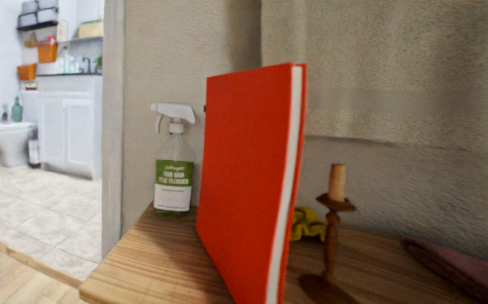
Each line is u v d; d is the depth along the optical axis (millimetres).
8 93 2724
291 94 197
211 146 400
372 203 425
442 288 313
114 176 664
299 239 382
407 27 347
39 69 2765
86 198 1634
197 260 350
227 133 337
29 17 2588
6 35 2636
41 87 2132
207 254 364
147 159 638
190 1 571
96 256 987
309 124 403
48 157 2136
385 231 421
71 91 2001
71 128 2018
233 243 284
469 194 385
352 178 435
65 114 2029
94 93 1926
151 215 519
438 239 400
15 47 2779
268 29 430
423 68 343
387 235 420
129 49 646
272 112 225
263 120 242
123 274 322
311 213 410
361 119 368
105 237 695
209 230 375
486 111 316
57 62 2647
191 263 344
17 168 2209
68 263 925
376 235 399
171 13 593
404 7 345
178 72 594
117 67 645
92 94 1909
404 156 405
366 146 424
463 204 387
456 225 392
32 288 763
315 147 464
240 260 260
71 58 2497
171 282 303
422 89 343
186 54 584
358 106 369
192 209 542
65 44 2593
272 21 424
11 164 2220
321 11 382
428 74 341
